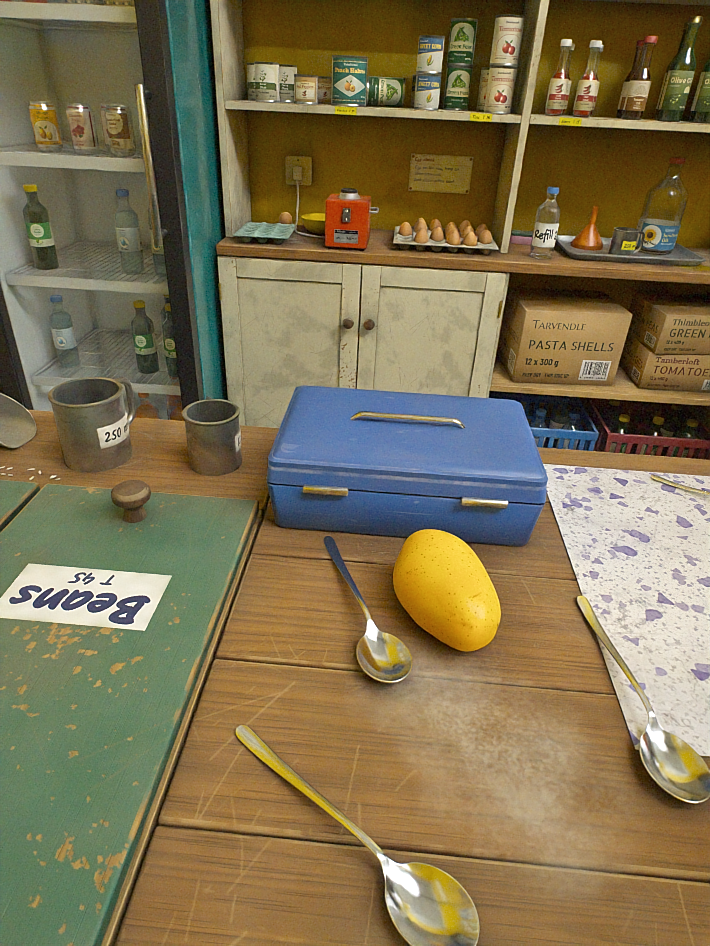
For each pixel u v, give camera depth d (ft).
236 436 2.124
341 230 5.756
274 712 1.342
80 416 2.015
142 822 1.102
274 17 5.918
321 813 1.159
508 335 6.757
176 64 4.720
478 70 6.011
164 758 1.200
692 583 1.754
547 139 6.271
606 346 6.332
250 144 6.510
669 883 1.079
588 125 5.430
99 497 1.925
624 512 2.046
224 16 5.370
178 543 1.748
